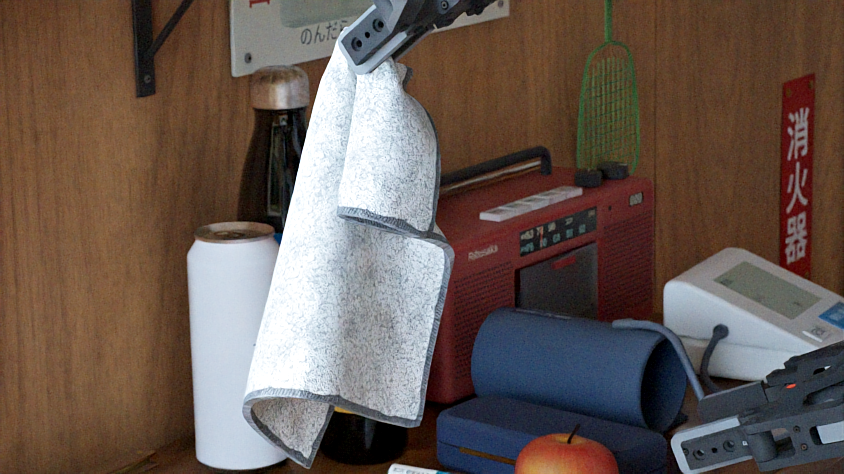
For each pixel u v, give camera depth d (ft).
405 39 3.336
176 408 5.290
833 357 3.649
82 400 5.016
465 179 5.800
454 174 5.748
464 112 6.156
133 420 5.168
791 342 5.465
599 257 5.870
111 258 5.038
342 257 3.415
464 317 5.397
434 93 6.024
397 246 3.544
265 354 3.406
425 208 3.427
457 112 6.127
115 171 5.014
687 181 7.293
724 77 7.421
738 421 3.580
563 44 6.546
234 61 5.290
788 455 3.477
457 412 4.971
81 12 4.862
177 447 5.177
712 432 3.601
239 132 5.359
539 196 5.758
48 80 4.804
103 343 5.050
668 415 5.219
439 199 5.830
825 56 8.058
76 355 4.981
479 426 4.884
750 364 5.534
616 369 5.077
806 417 3.426
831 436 3.413
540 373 5.188
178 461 5.078
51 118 4.825
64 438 4.982
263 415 3.570
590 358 5.122
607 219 5.870
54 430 4.952
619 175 6.010
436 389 5.404
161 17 5.079
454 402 5.462
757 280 5.725
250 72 5.338
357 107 3.407
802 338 5.464
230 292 4.850
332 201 3.412
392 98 3.387
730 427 3.587
